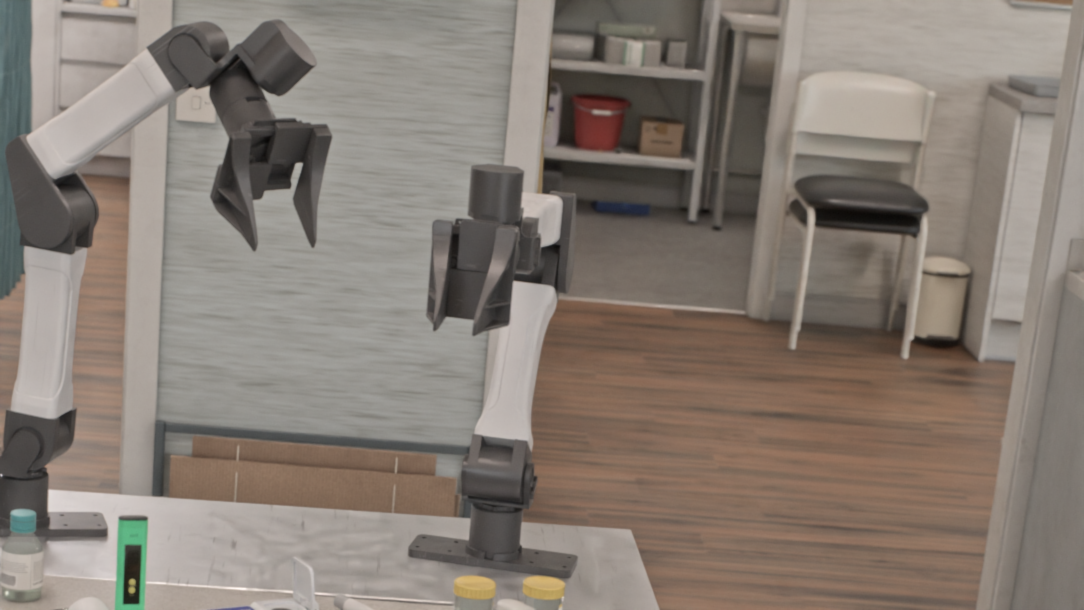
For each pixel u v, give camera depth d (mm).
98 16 10142
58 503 2901
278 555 2776
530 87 4432
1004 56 8254
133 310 4560
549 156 10400
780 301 8515
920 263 7930
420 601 2663
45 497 2770
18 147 2605
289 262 4545
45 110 10248
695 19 10638
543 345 7780
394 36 4411
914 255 7979
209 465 4567
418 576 2744
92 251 8682
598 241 9841
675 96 10747
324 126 2515
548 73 4877
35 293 2674
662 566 5539
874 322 8543
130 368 4597
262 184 2548
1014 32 8228
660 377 7470
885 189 7934
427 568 2776
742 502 6136
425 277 4557
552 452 6461
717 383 7457
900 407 7352
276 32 2531
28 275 2667
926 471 6611
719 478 6347
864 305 8523
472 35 4412
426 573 2758
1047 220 4564
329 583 2692
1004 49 8247
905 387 7635
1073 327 4470
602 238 9922
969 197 8412
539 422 6773
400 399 4634
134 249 4522
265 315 4578
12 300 7749
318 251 4539
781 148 8338
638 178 10865
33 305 2680
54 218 2620
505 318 2416
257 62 2538
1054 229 4531
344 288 4563
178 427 4609
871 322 8543
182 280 4555
